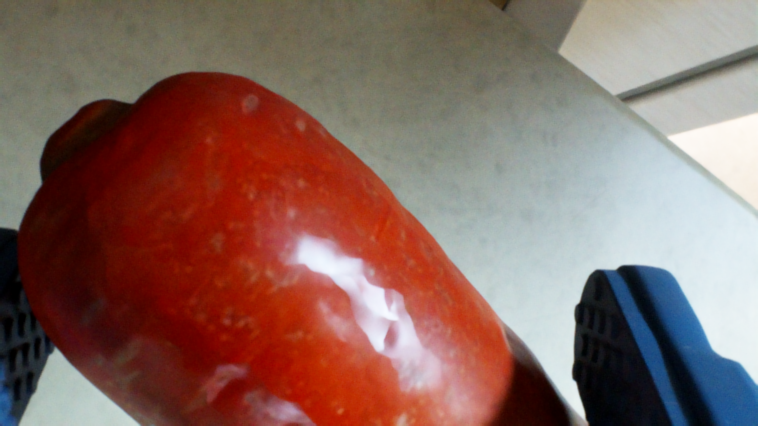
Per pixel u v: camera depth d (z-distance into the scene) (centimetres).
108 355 9.1
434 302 9.9
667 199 31.0
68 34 25.5
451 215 28.6
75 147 9.6
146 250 8.6
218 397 9.1
